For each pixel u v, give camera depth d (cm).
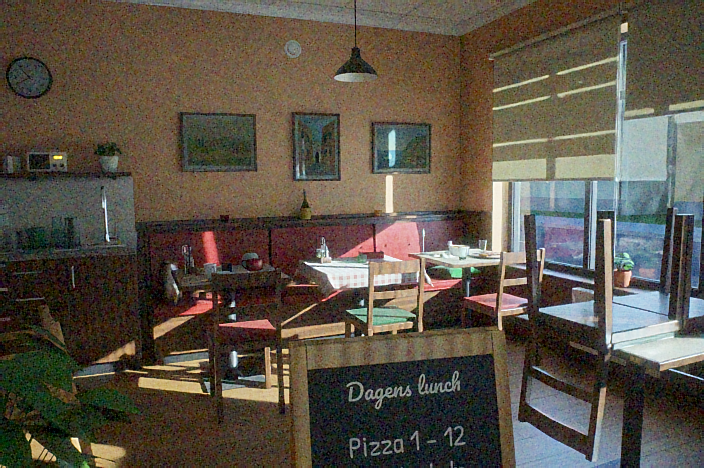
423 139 503.9
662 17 307.7
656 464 241.3
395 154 494.4
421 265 330.5
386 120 489.7
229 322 353.9
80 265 357.9
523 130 428.3
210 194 436.8
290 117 455.9
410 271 328.1
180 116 419.8
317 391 130.1
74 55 390.3
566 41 379.9
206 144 430.4
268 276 293.4
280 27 445.6
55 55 385.6
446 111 512.4
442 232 506.3
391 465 131.3
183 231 422.4
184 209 430.2
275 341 304.2
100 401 121.9
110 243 396.0
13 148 381.1
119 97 404.5
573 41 373.7
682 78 298.0
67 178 393.4
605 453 252.9
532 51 413.7
